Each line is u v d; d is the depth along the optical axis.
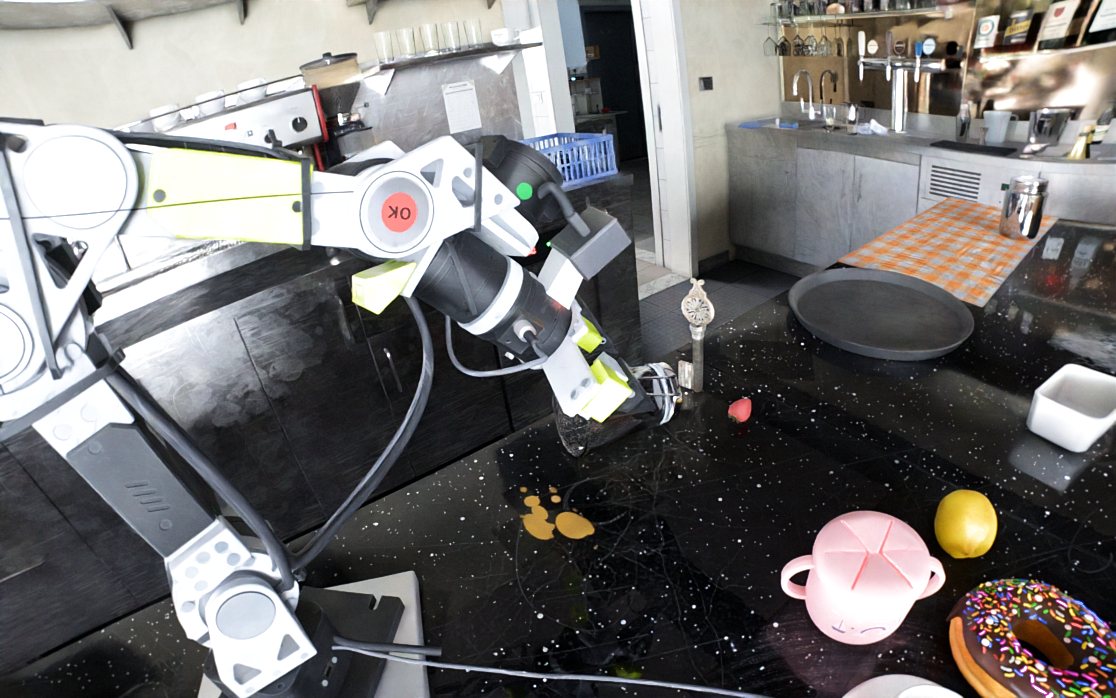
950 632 0.299
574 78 5.836
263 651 0.275
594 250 0.351
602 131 4.312
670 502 0.497
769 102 3.160
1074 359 0.557
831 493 0.466
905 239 1.002
